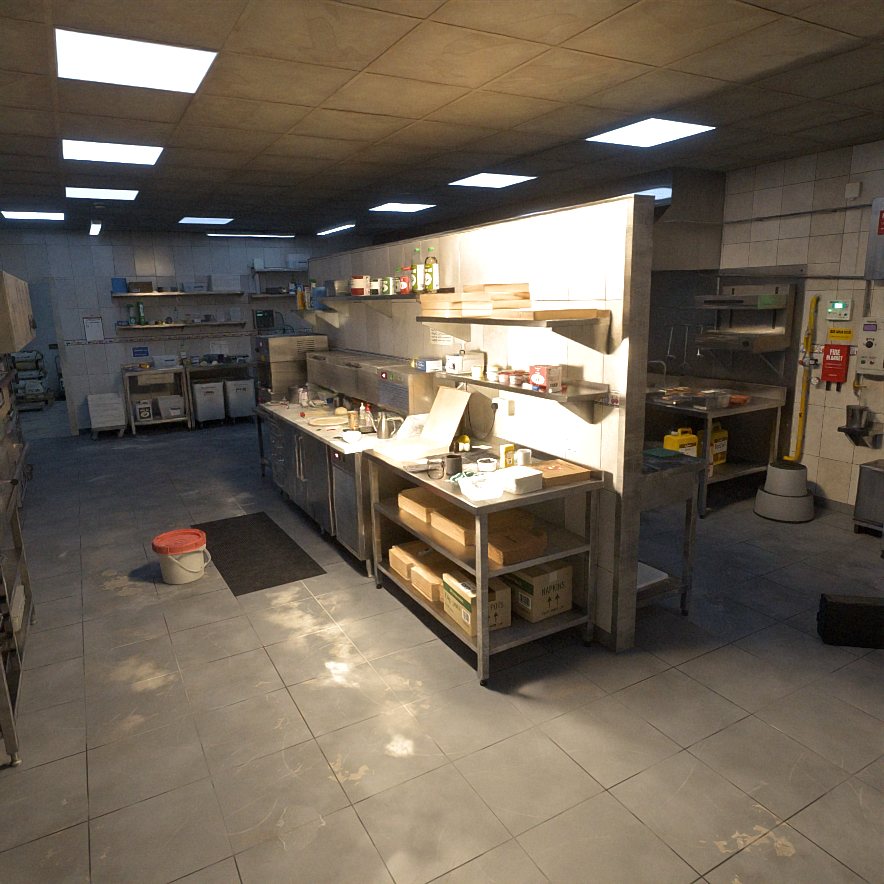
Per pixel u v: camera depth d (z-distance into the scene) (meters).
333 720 2.725
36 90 2.952
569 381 3.188
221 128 3.676
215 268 9.348
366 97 3.190
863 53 2.770
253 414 9.334
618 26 2.415
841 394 4.910
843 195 4.710
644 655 3.145
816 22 2.429
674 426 6.081
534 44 2.560
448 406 3.778
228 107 3.292
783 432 5.362
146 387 9.185
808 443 5.187
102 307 8.734
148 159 4.424
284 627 3.509
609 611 3.172
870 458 4.787
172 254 9.037
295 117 3.505
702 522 4.910
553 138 4.147
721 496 5.509
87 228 8.320
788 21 2.413
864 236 4.622
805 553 4.290
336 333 6.005
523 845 2.082
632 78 3.013
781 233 5.154
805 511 4.824
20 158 4.293
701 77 3.017
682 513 5.119
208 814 2.243
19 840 2.156
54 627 3.578
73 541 4.874
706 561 4.207
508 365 3.649
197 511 5.493
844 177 4.687
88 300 8.638
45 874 2.024
